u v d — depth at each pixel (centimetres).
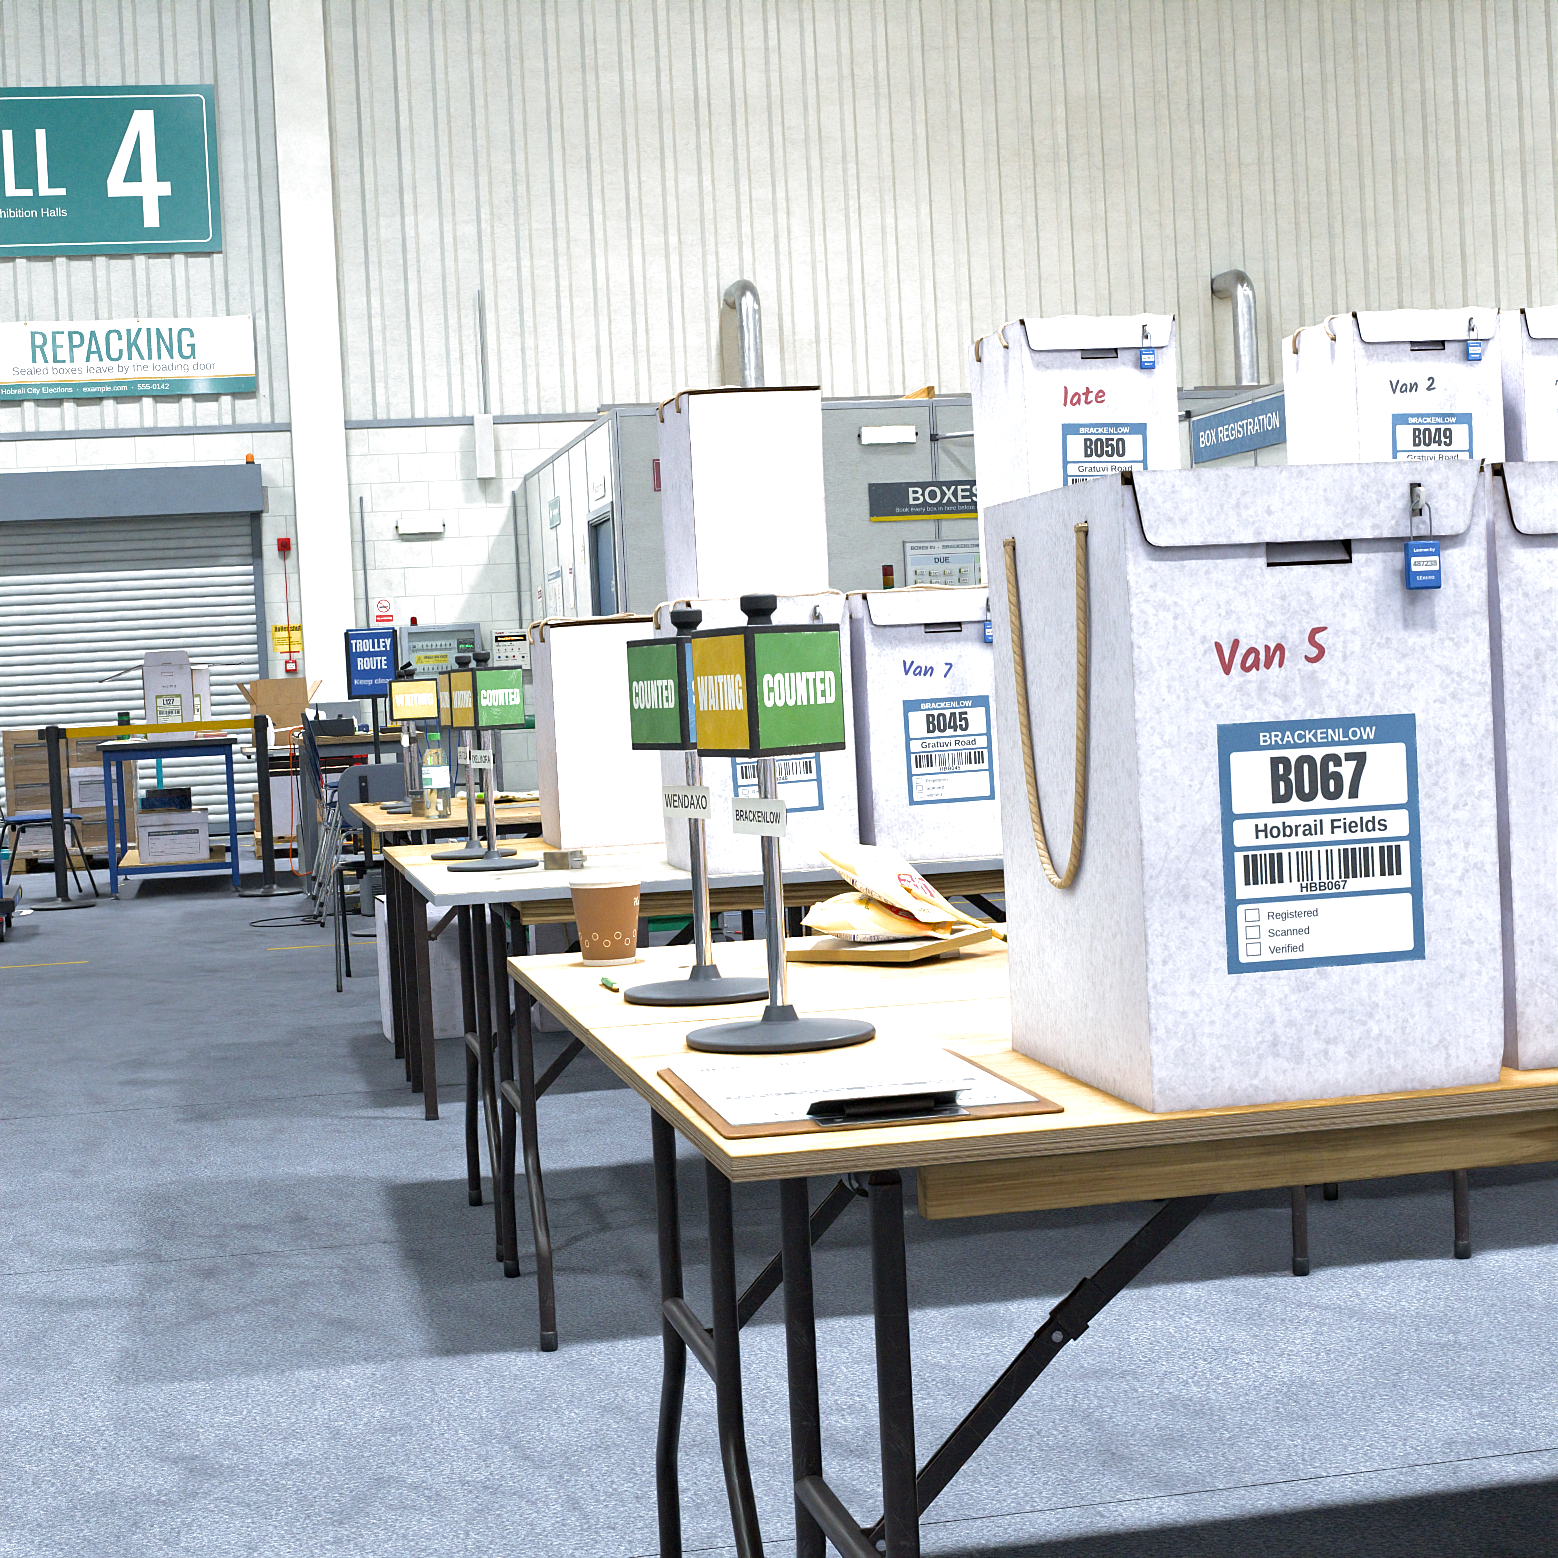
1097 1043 190.5
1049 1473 343.5
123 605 2112.1
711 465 509.9
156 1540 333.6
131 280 2115.5
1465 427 444.3
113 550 2110.3
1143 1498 331.2
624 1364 410.2
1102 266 2267.0
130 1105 704.4
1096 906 188.7
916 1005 243.8
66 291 2102.6
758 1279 278.0
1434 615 182.2
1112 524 180.2
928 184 2236.4
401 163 2151.4
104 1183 589.6
